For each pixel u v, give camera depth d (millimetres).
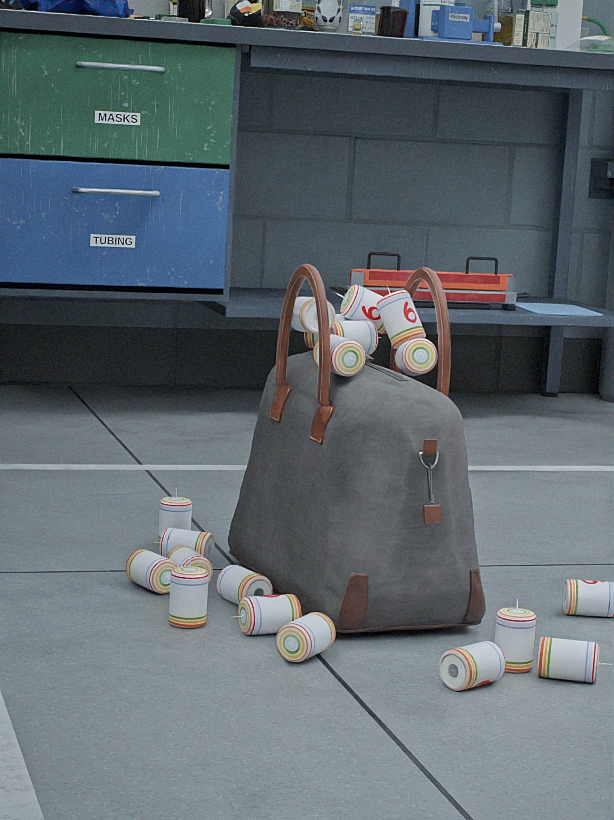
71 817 1778
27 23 3802
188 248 4003
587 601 2615
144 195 3914
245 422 4156
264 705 2152
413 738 2066
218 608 2566
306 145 4614
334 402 2513
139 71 3907
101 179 3924
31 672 2227
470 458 3863
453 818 1833
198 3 4038
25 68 3840
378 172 4678
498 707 2196
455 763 1993
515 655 2333
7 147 3857
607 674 2358
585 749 2063
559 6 4451
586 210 4857
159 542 2917
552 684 2301
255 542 2699
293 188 4623
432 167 4716
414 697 2216
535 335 4877
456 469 2446
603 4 4770
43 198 3897
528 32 4147
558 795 1914
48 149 3882
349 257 4695
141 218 3963
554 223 4794
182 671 2266
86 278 3952
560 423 4407
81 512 3128
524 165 4787
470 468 3745
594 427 4376
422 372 2571
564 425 4380
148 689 2187
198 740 2018
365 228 4694
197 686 2209
